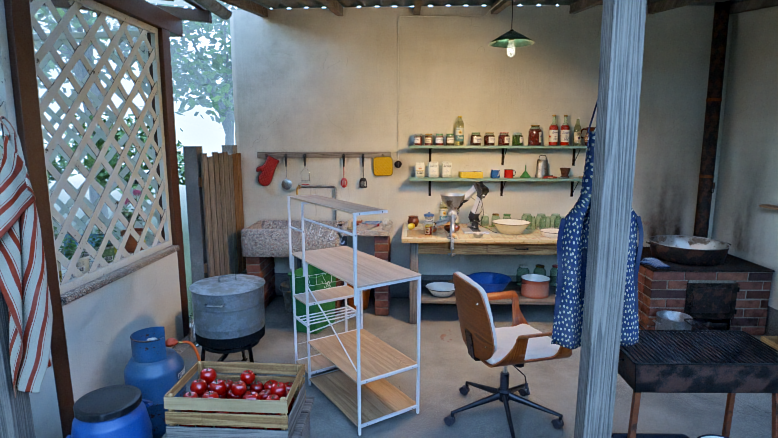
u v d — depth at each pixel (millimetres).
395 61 4602
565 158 4673
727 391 1857
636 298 1784
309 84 4675
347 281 2592
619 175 1559
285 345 3822
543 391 3107
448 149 4713
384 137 4723
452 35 4538
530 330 2821
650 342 2010
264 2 4271
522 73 4564
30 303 1764
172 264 3757
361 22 4558
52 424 2461
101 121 2941
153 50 3522
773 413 1872
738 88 4322
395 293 4976
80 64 9138
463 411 2883
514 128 4650
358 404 2617
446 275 4919
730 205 4437
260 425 1916
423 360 3560
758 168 4068
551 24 4479
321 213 4877
